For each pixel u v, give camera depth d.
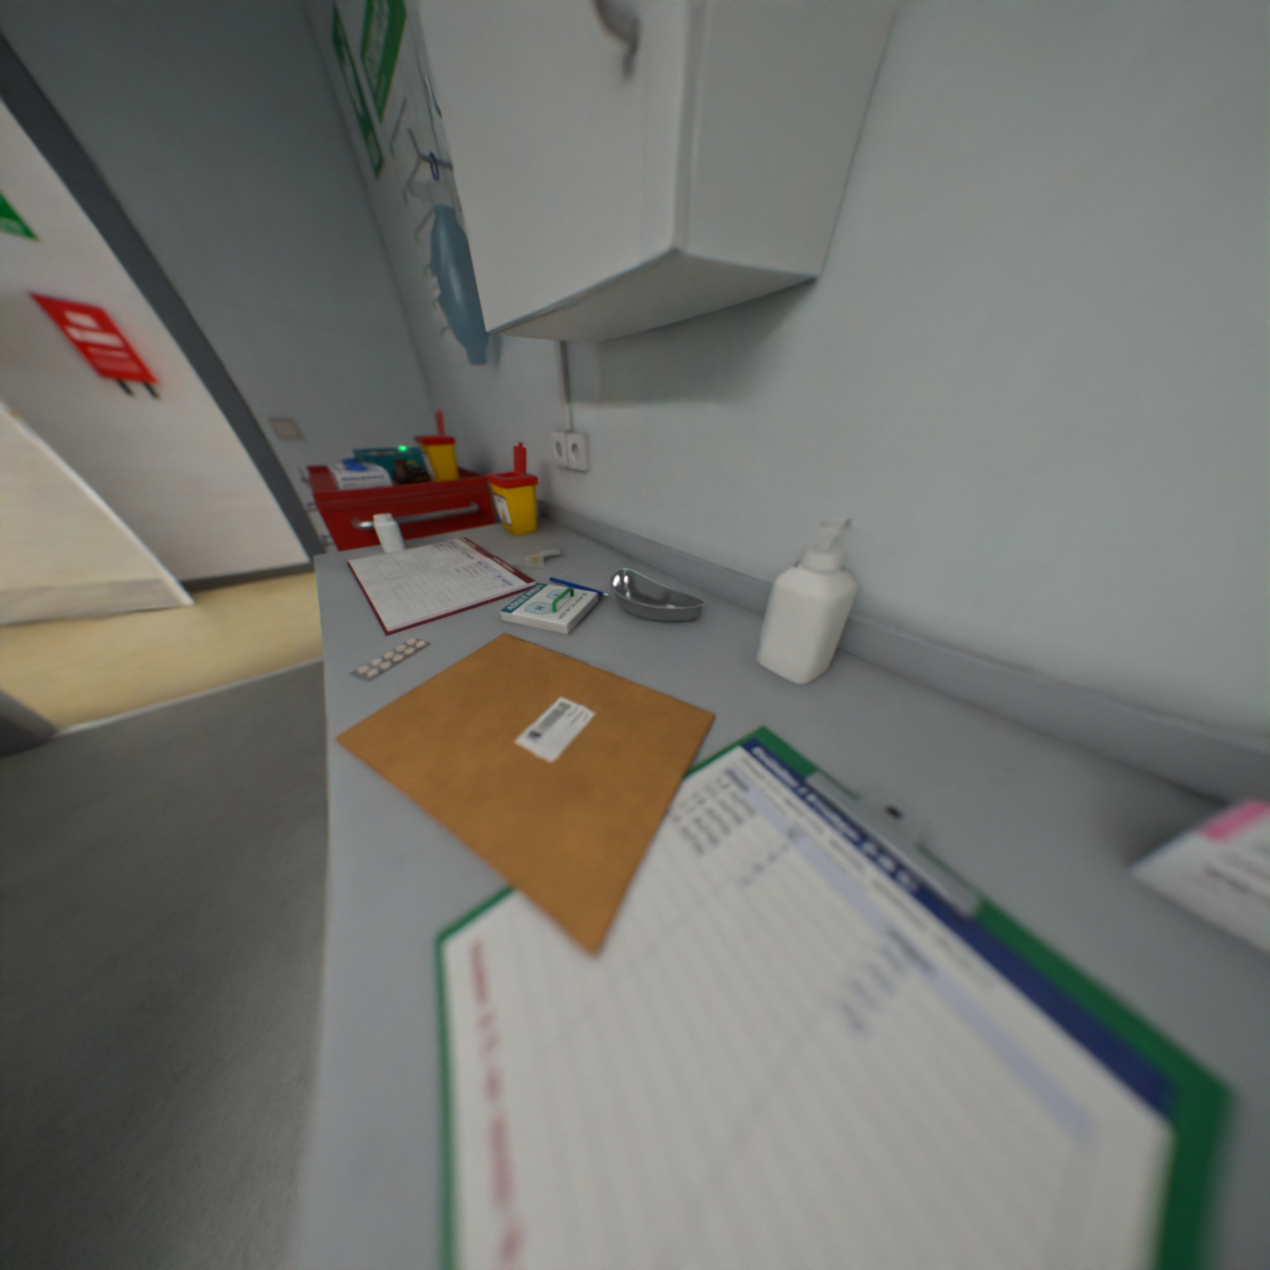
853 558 0.490
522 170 0.449
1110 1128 0.202
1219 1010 0.240
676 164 0.306
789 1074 0.201
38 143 1.259
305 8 1.402
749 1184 0.181
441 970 0.234
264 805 1.346
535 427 1.082
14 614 2.482
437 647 0.536
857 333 0.424
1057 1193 0.189
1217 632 0.331
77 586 2.486
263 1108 0.834
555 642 0.537
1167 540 0.330
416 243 1.334
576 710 0.407
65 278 2.270
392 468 1.337
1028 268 0.340
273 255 1.476
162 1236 0.766
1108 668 0.369
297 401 1.616
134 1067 0.908
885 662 0.464
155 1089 0.880
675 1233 0.174
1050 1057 0.214
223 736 1.632
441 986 0.229
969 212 0.356
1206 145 0.295
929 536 0.425
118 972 1.034
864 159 0.397
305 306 1.546
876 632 0.460
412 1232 0.181
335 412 1.686
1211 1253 0.189
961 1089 0.203
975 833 0.300
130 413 2.472
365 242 1.577
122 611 2.595
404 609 0.619
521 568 0.791
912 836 0.288
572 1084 0.199
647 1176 0.182
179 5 1.308
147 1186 0.802
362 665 0.505
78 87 1.270
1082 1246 0.182
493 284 0.577
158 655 2.174
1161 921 0.267
